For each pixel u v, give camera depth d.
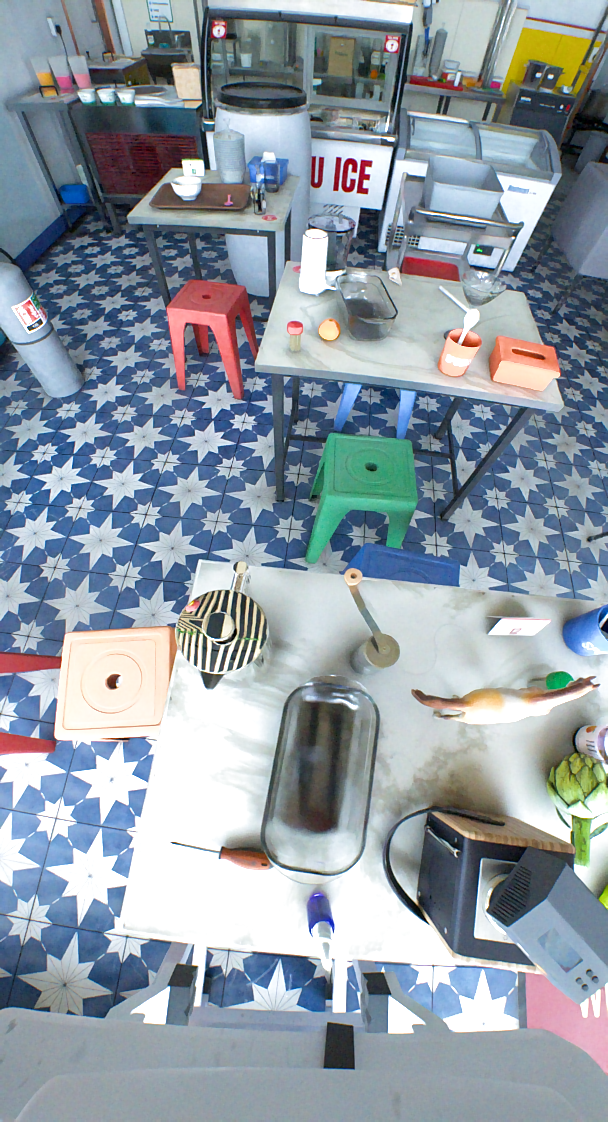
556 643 0.638
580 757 0.508
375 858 0.491
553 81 2.568
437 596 0.665
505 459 1.770
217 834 0.495
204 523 1.535
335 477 1.119
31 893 0.976
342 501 1.105
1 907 0.954
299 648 0.615
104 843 1.047
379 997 0.129
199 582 0.654
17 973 0.891
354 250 2.605
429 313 1.044
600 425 1.928
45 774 1.117
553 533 1.605
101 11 2.405
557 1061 0.093
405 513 1.144
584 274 2.114
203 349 1.970
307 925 0.453
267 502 1.591
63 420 1.744
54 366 1.654
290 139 1.523
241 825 0.502
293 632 0.626
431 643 0.629
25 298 1.373
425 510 1.616
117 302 2.188
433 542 1.551
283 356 0.919
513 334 1.028
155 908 0.451
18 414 1.753
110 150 2.306
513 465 1.757
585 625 0.585
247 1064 0.091
